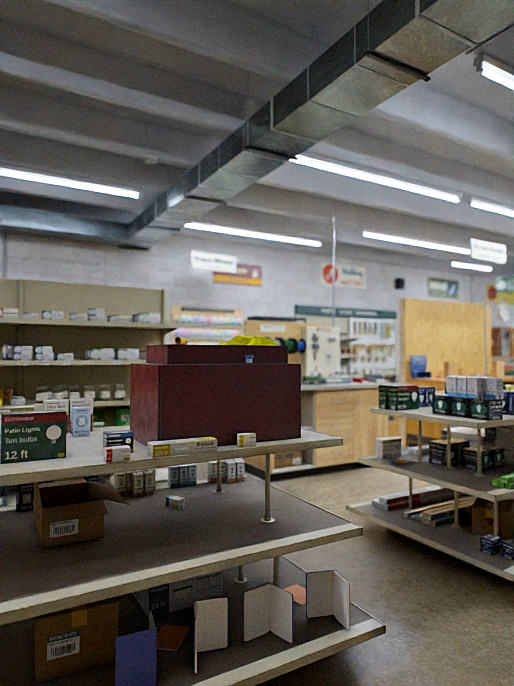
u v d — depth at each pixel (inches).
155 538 72.02
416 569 105.41
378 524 133.22
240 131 140.78
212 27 109.70
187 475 100.53
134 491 92.49
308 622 74.00
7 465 60.24
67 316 155.19
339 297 342.48
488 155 196.20
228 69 137.40
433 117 147.36
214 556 65.61
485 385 105.29
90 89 127.86
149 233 234.81
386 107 137.58
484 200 214.70
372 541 121.11
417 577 101.62
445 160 197.87
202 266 268.39
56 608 53.80
